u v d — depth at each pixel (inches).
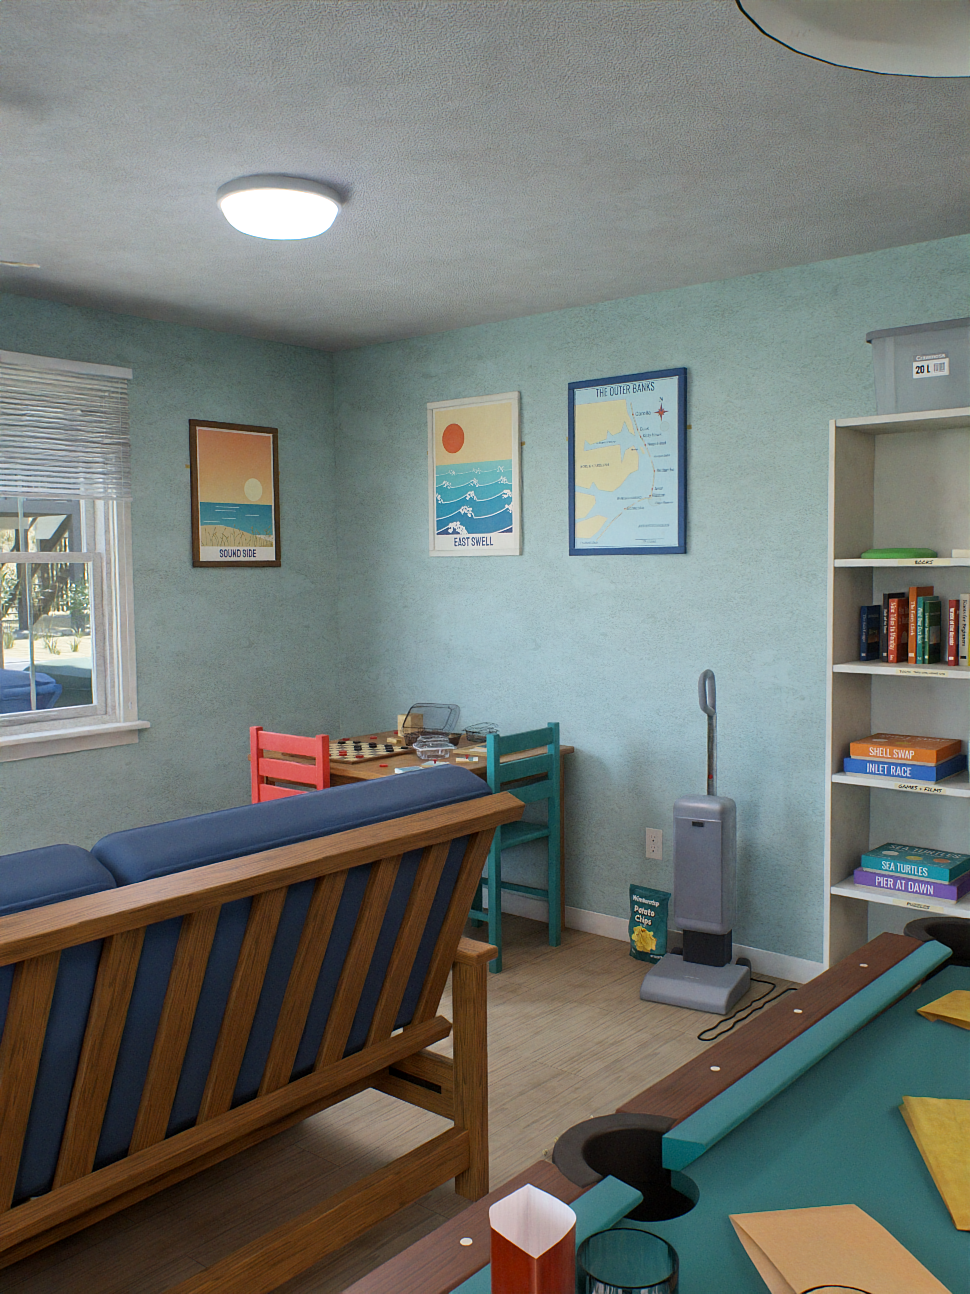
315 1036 92.15
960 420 131.36
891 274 143.27
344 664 211.64
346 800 87.00
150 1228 99.99
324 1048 92.75
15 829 165.46
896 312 143.17
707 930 152.71
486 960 101.68
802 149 108.60
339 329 188.68
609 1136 52.74
